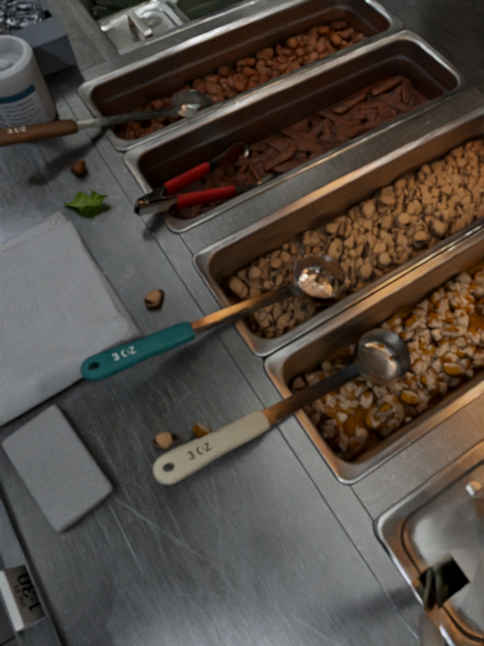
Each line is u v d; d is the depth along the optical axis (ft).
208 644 1.408
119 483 1.603
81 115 2.296
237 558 1.506
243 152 2.458
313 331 1.808
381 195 2.229
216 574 1.487
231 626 1.428
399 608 1.436
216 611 1.445
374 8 2.628
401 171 2.274
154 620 1.436
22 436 1.618
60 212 2.052
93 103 2.326
